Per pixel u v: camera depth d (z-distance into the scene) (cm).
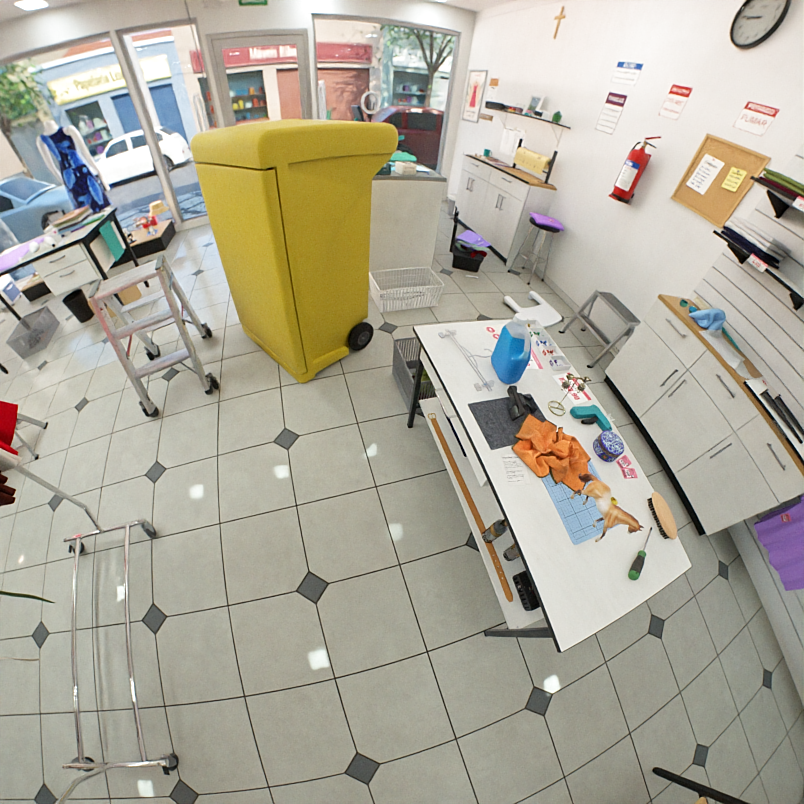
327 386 181.7
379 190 164.6
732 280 115.0
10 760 65.9
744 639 119.5
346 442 163.9
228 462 153.2
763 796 75.3
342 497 149.2
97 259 154.4
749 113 68.3
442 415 151.6
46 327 194.1
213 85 184.7
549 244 250.1
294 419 168.8
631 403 183.5
